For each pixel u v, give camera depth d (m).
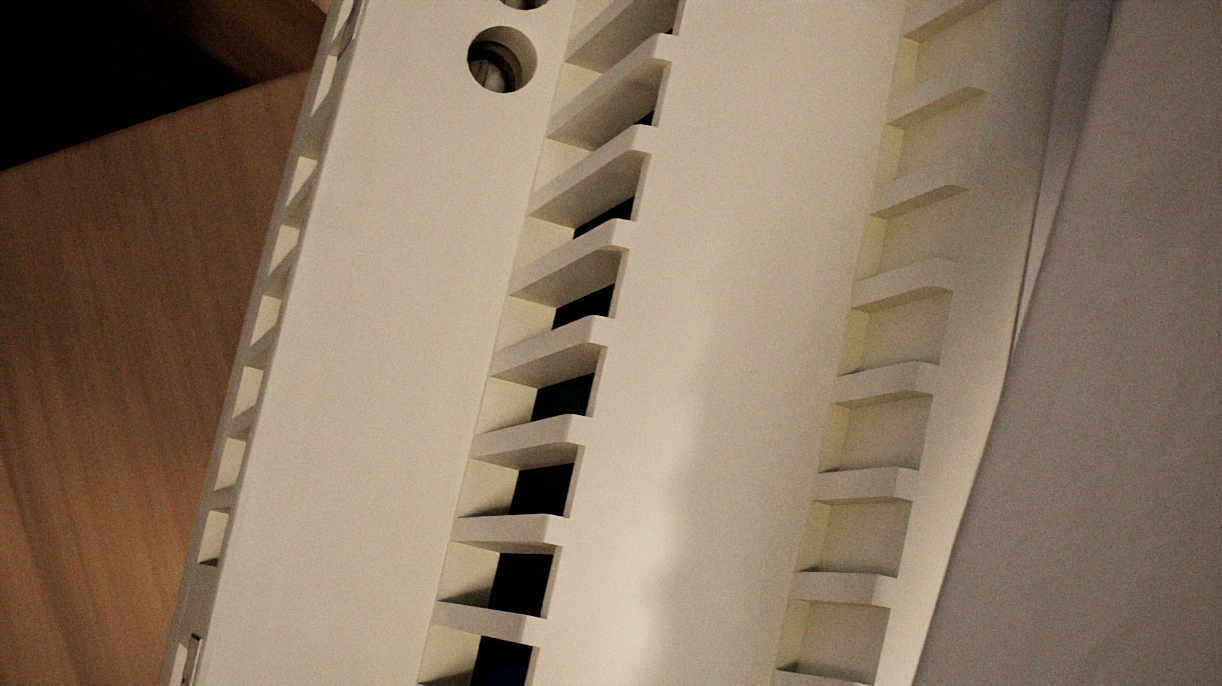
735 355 0.083
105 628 0.196
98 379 0.197
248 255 0.197
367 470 0.097
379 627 0.096
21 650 0.196
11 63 0.289
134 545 0.196
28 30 0.276
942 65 0.084
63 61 0.297
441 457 0.098
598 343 0.082
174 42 0.306
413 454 0.098
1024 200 0.078
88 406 0.197
